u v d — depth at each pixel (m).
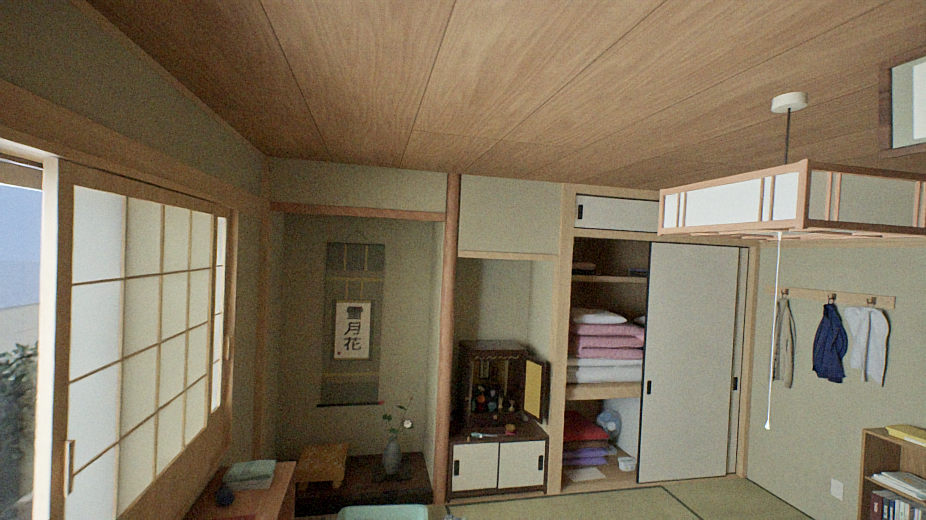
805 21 0.908
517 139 1.911
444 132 1.853
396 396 3.337
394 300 3.307
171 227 1.359
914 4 0.840
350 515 2.378
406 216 2.729
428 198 2.773
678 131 1.694
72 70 0.937
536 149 2.075
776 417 3.186
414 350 3.357
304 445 3.190
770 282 3.271
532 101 1.434
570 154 2.145
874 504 2.366
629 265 4.153
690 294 3.260
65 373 0.897
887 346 2.535
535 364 3.009
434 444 2.914
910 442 2.235
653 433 3.228
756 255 3.357
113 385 1.087
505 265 3.456
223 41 1.113
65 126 0.893
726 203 1.243
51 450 0.869
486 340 3.385
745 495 3.142
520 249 2.929
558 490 3.029
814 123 1.538
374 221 3.250
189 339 1.530
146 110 1.237
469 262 3.385
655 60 1.106
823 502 2.850
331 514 2.683
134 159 1.148
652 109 1.461
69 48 0.926
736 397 3.431
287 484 1.851
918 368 2.394
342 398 3.229
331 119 1.743
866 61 1.071
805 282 3.013
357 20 0.977
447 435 2.836
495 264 3.436
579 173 2.615
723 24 0.930
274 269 2.856
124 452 1.151
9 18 0.778
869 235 1.241
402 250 3.307
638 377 3.350
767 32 0.955
